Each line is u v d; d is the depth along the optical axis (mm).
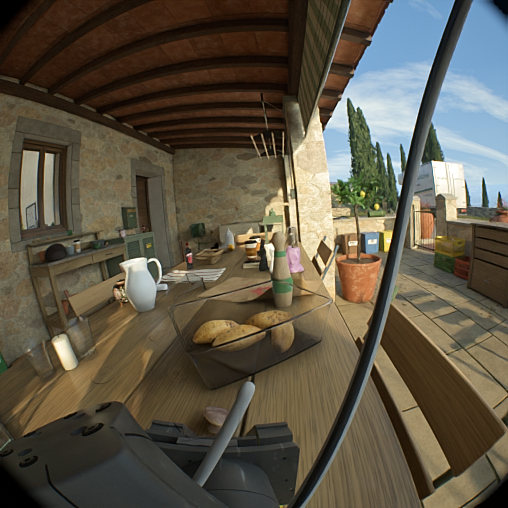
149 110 2791
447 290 1992
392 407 244
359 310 2077
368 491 102
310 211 2147
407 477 97
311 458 174
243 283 924
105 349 427
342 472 142
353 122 21506
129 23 826
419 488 81
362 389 53
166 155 4900
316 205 2131
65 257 1635
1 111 630
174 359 416
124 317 627
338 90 2018
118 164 3125
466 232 2386
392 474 112
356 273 2151
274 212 4959
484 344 909
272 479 89
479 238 1640
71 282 2081
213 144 4951
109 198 2949
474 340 1017
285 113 2231
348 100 21410
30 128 1186
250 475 78
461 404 127
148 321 604
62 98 1551
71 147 2012
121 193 3267
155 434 99
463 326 1248
